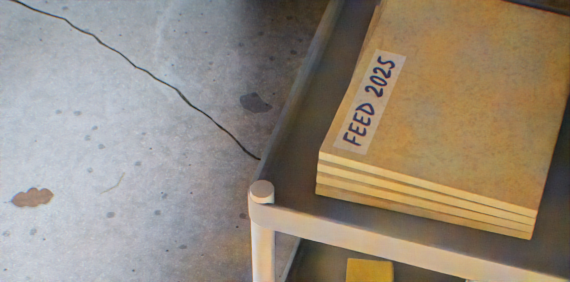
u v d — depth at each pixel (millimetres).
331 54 1157
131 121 2174
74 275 1936
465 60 1090
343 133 1021
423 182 992
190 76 2260
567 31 1123
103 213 2026
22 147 2120
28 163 2095
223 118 2189
